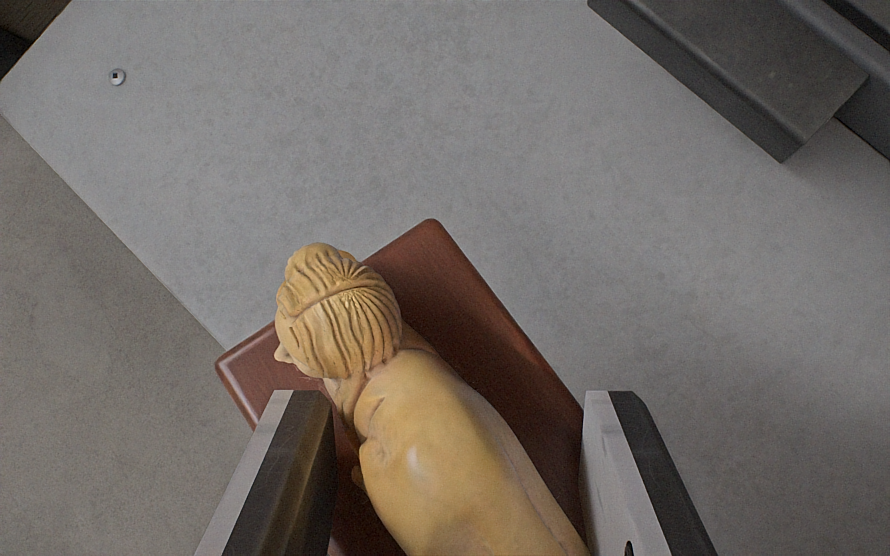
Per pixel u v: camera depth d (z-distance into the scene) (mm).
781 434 247
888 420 242
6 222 1161
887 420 242
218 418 1078
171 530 1074
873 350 245
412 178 275
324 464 112
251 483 95
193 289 285
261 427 107
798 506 244
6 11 384
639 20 224
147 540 1079
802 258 251
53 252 1144
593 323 260
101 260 1130
